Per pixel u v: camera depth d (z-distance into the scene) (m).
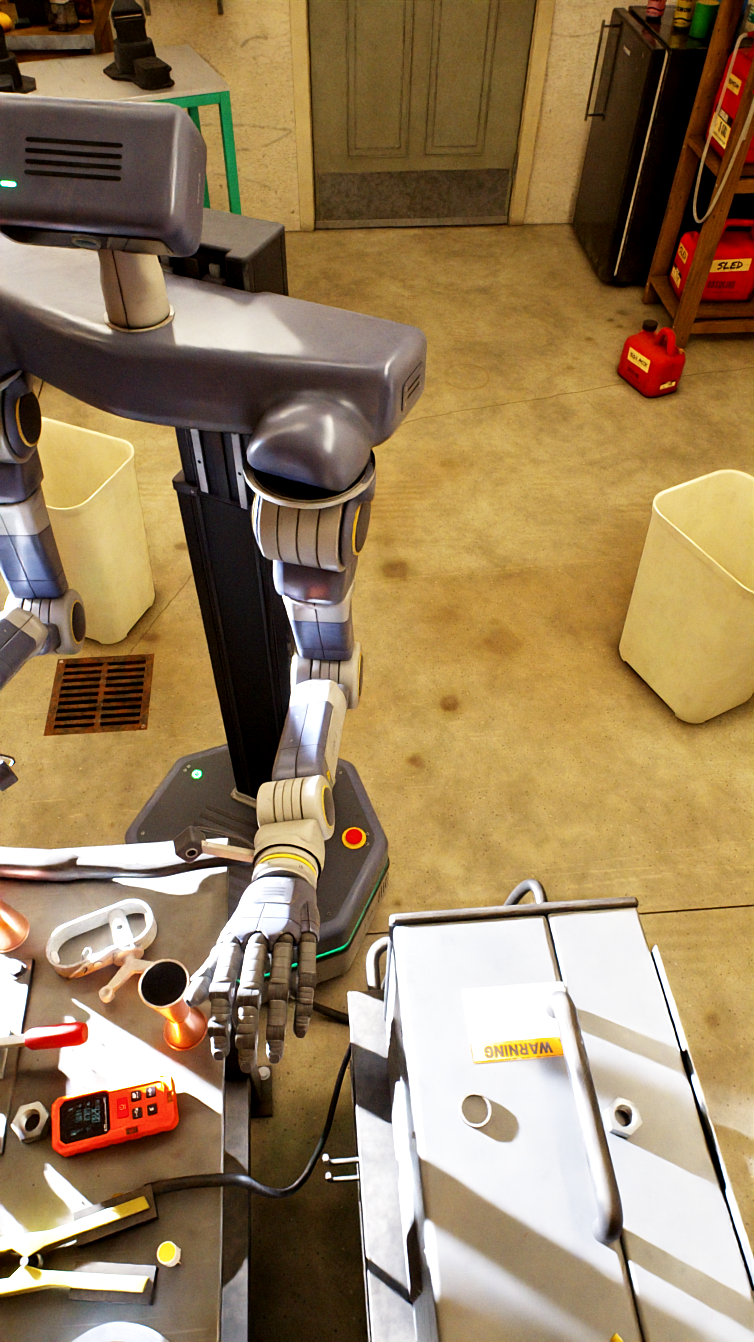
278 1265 1.466
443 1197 0.790
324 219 3.951
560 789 2.071
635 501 2.759
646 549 2.050
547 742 2.158
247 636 1.330
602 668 2.314
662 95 3.085
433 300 3.576
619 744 2.157
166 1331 0.723
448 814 2.025
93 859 0.971
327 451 0.766
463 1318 0.733
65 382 0.876
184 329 0.826
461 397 3.125
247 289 0.888
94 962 0.893
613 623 2.419
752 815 2.031
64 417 3.025
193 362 0.803
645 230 3.454
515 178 3.882
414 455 2.903
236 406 0.826
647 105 3.106
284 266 0.939
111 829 1.992
